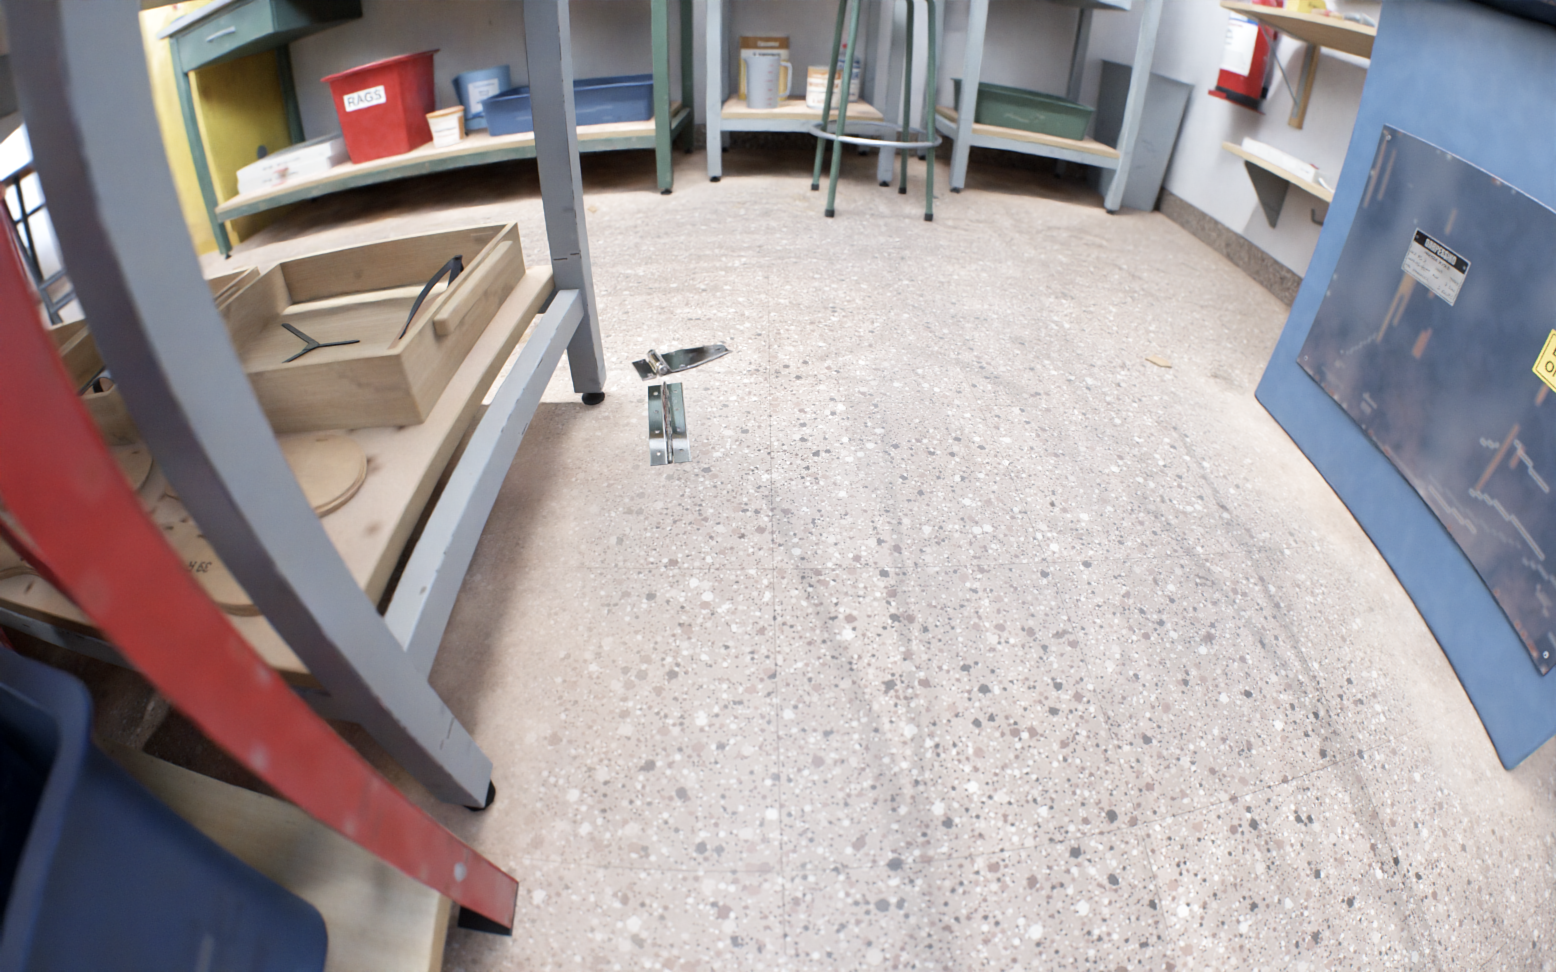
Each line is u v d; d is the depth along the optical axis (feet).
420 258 2.146
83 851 0.300
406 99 4.578
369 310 2.040
